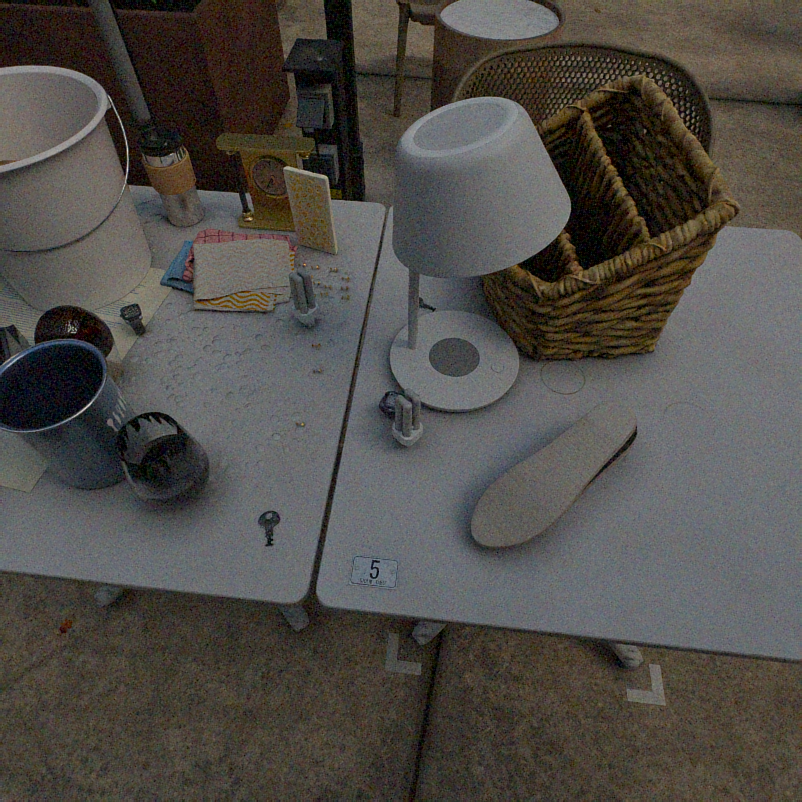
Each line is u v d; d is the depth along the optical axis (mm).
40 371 659
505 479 649
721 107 2729
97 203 773
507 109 526
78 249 790
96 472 666
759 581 635
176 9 1822
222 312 881
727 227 1010
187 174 936
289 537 664
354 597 623
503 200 515
